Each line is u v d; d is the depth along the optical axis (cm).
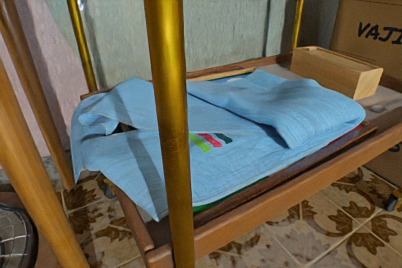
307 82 44.5
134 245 54.5
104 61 65.0
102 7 58.9
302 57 61.8
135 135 34.7
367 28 63.1
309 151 34.8
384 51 61.3
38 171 27.3
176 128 13.7
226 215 25.1
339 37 70.2
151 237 25.5
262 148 34.0
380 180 70.5
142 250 22.3
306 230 57.3
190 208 17.8
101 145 31.7
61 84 62.1
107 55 64.7
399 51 58.4
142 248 22.3
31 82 51.9
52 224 30.8
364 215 60.4
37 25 54.0
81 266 37.2
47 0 52.8
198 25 73.7
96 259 51.7
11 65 54.8
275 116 33.5
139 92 45.4
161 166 29.2
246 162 32.0
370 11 61.2
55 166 69.9
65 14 55.8
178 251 19.9
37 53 56.4
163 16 10.7
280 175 30.8
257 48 89.0
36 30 54.3
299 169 31.6
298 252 52.8
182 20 11.4
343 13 67.2
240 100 39.1
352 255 51.8
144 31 66.6
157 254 21.6
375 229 57.0
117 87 45.1
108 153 29.8
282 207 29.1
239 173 30.8
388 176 69.0
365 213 60.9
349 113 36.5
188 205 17.3
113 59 65.9
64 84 62.5
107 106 38.6
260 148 33.9
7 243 51.1
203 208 27.1
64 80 62.1
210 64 82.1
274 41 91.5
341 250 52.9
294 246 54.0
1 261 45.7
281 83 48.8
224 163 31.5
